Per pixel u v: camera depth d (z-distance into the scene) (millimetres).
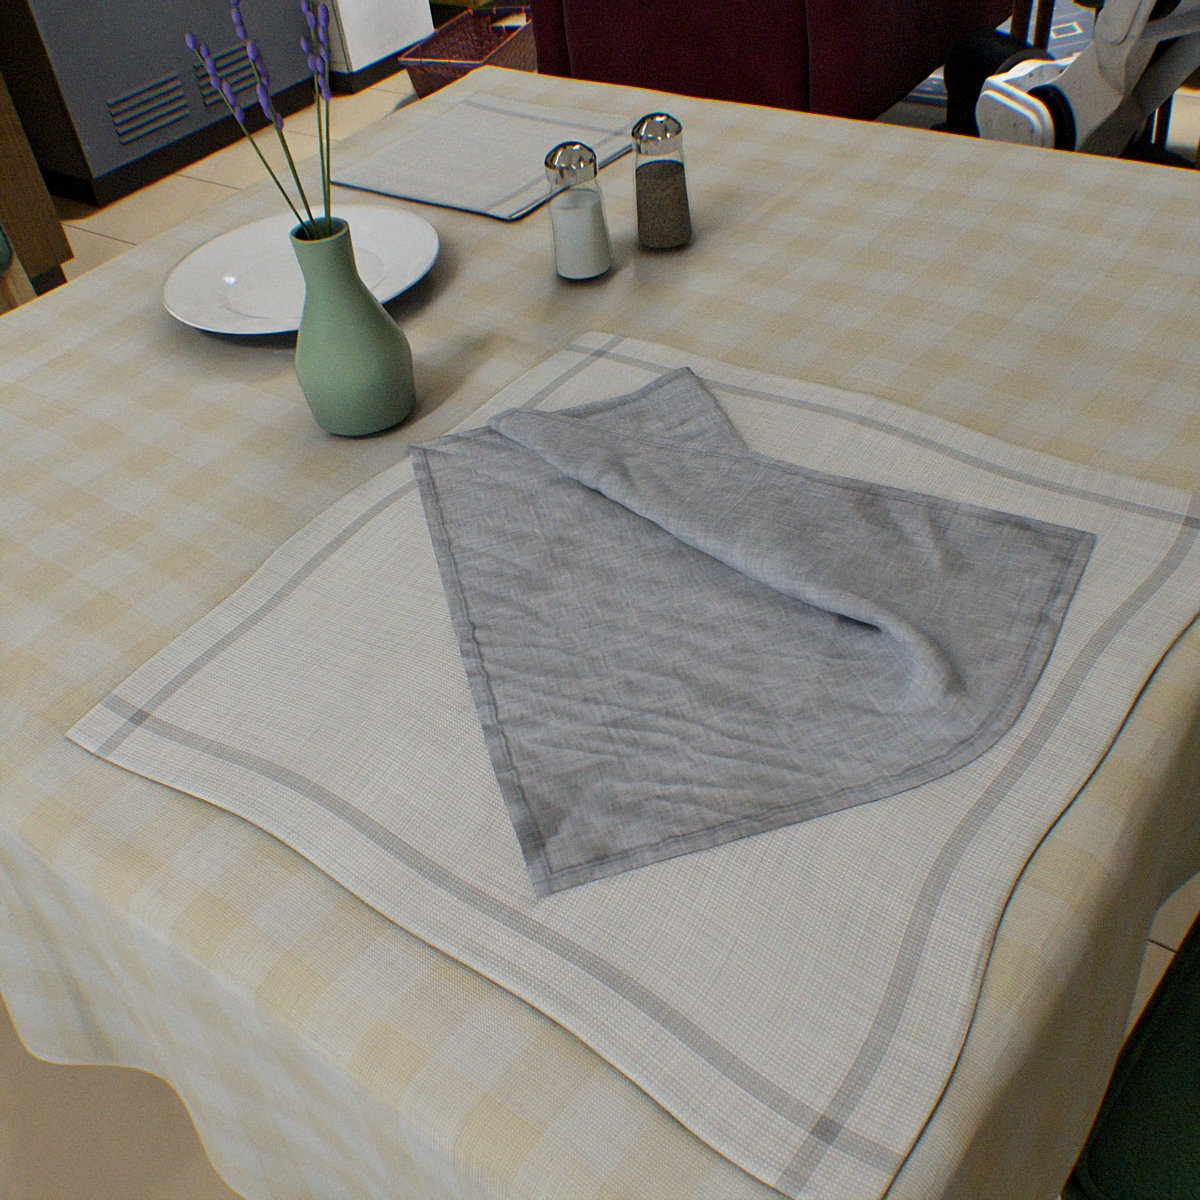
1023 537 622
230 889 513
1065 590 591
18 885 606
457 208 985
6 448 791
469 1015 459
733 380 758
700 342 800
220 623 638
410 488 709
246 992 483
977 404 717
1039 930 461
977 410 713
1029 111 2100
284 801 544
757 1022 444
